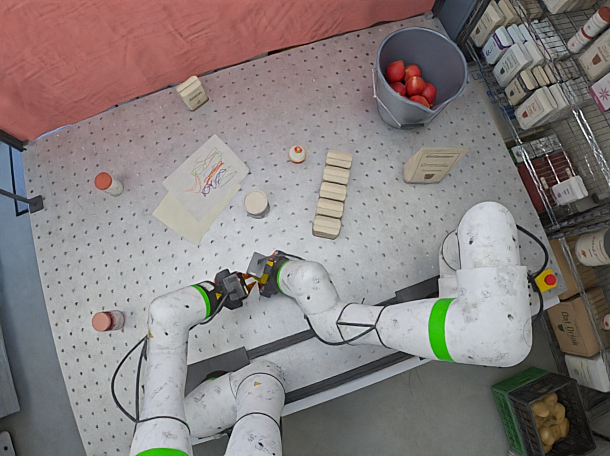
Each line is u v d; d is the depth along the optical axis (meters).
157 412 0.661
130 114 1.321
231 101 1.333
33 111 1.164
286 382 1.149
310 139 1.306
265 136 1.307
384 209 1.260
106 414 1.118
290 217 1.251
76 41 0.971
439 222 1.253
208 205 1.255
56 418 1.803
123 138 1.302
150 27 1.037
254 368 0.895
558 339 1.745
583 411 1.501
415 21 1.413
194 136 1.305
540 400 1.630
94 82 1.167
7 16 0.786
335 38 1.390
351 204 1.262
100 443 1.099
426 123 1.211
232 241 1.234
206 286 0.916
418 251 1.234
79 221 1.241
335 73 1.359
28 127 1.229
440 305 0.639
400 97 1.042
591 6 1.324
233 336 1.175
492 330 0.541
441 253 0.940
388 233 1.244
